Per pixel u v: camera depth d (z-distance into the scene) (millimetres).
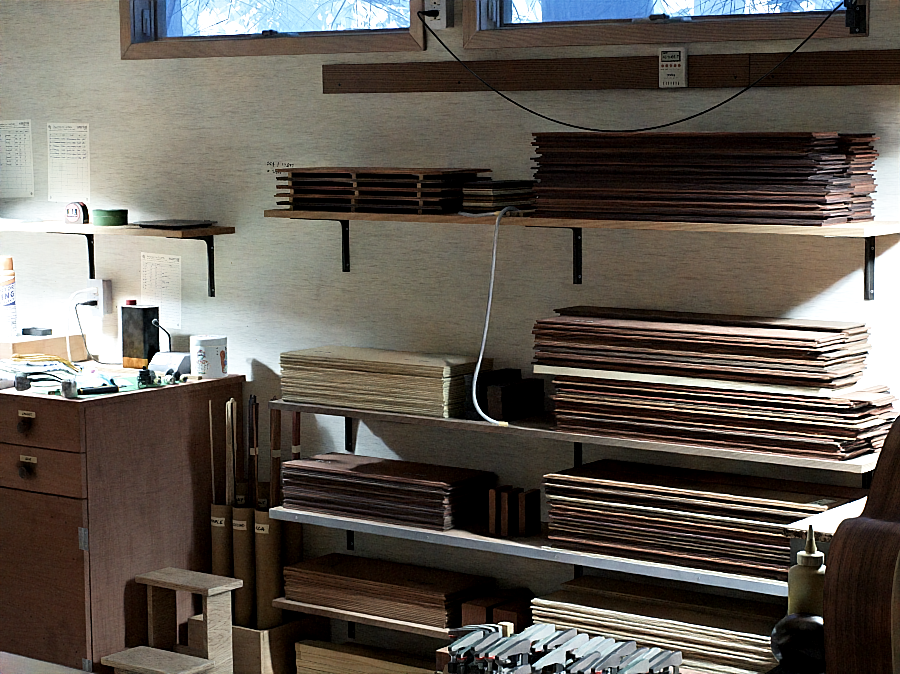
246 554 5756
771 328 4781
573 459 5323
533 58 5280
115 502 5625
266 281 5919
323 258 5779
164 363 6012
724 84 4927
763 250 4928
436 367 5245
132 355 6095
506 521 5214
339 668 5567
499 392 5145
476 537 5208
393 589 5397
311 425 5866
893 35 4673
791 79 4817
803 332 4682
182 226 5864
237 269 5984
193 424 5849
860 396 4563
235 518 5757
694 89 5001
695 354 4752
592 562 4972
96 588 5587
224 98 5951
